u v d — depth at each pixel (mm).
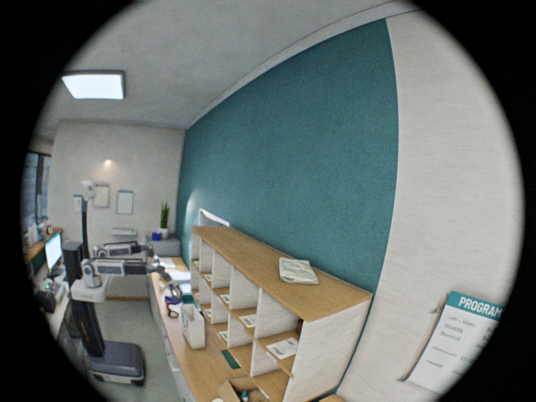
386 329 553
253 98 1323
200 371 947
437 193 469
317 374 550
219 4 610
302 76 933
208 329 1379
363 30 617
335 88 769
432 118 465
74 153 2139
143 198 2844
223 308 1034
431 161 482
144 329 2272
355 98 693
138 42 810
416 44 450
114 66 1015
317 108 854
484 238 346
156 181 2915
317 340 507
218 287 1007
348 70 708
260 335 664
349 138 723
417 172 520
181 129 2983
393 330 532
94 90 1263
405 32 469
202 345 1163
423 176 505
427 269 479
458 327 344
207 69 1271
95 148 2326
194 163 2389
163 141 2875
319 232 830
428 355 392
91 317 1252
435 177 474
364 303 596
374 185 642
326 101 811
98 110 1894
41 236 1485
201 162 2150
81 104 1571
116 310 2445
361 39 634
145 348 1924
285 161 1021
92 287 1119
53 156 1924
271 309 671
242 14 694
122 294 2768
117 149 2522
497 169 312
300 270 735
